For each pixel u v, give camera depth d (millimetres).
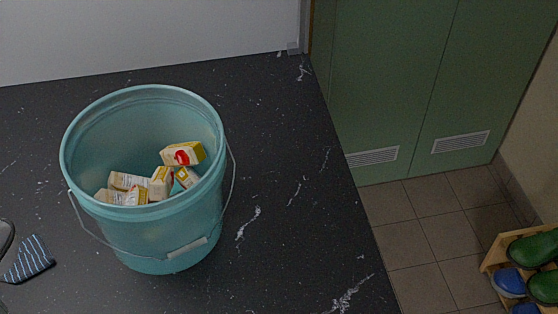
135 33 1504
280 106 1501
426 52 1826
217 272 1182
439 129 2158
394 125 2080
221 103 1508
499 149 2366
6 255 694
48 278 1174
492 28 1808
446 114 2096
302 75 1580
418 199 2310
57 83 1559
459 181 2370
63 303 1138
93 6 1419
